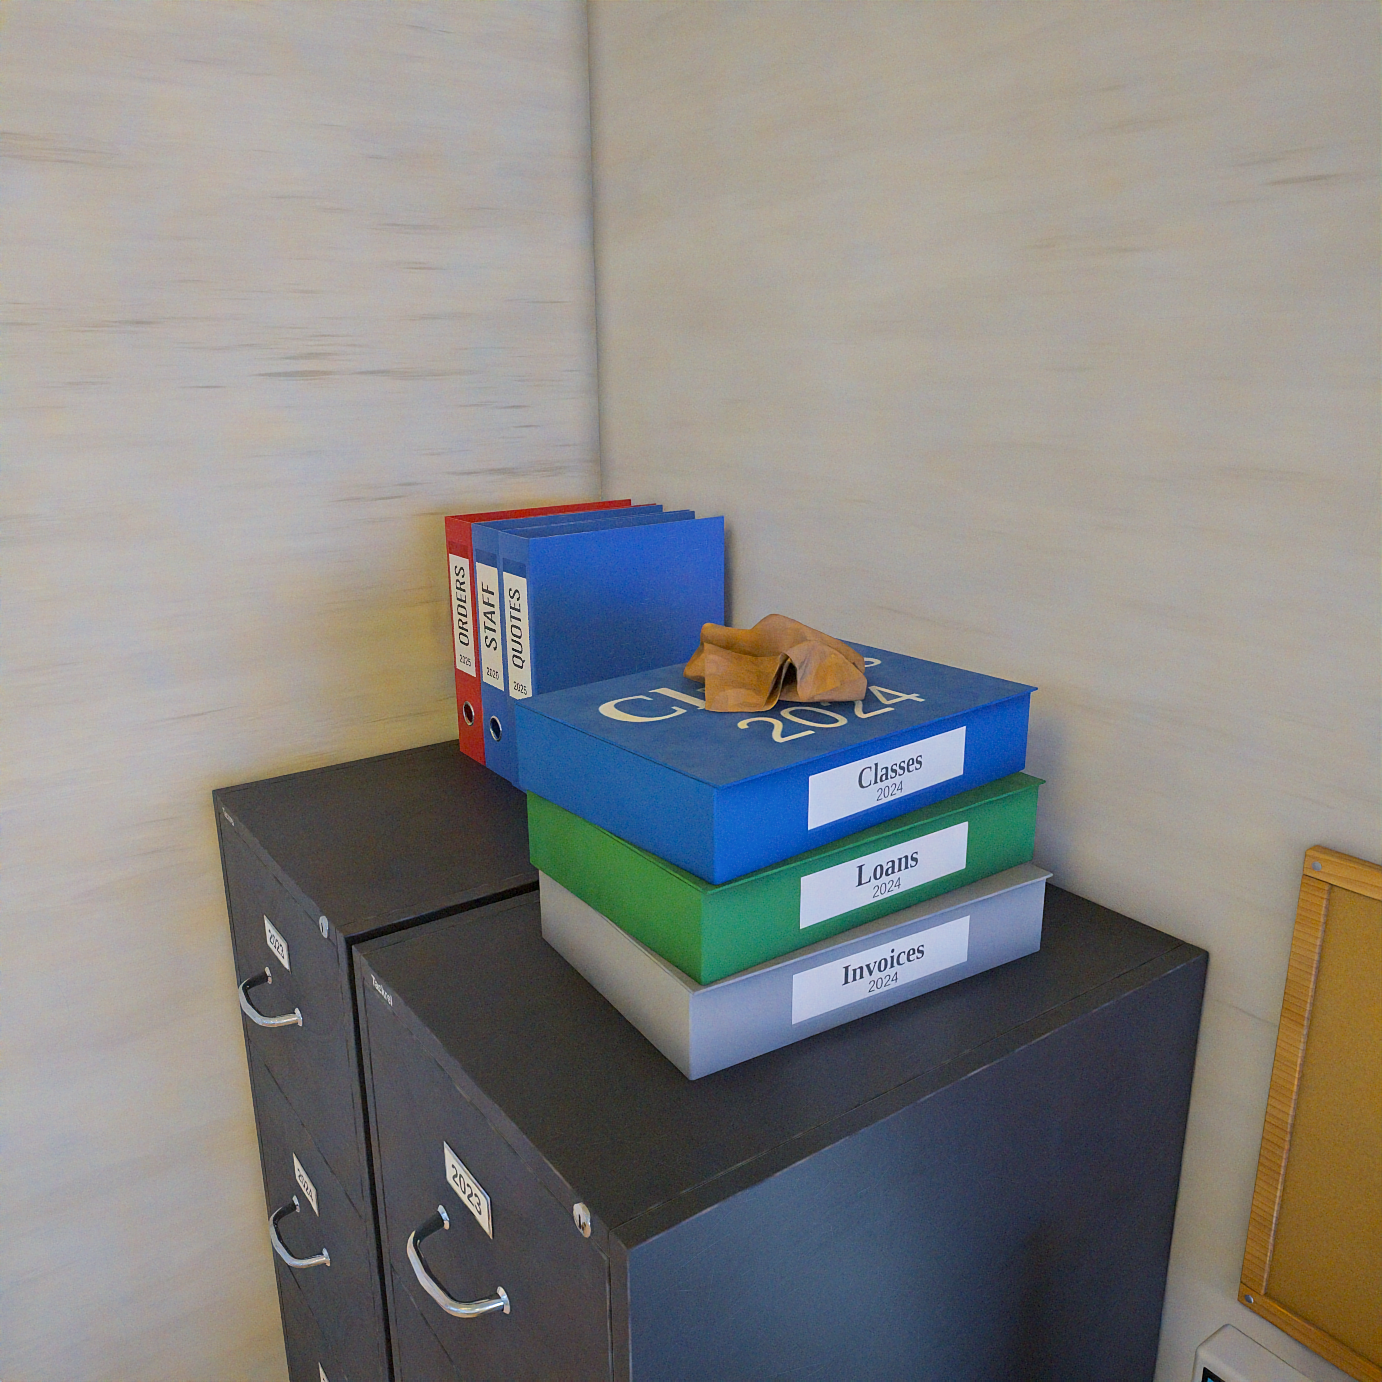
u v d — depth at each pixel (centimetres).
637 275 160.2
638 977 92.1
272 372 146.3
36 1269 154.5
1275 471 93.4
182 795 151.6
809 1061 89.5
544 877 105.9
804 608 143.4
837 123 125.3
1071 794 115.2
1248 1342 84.8
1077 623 111.2
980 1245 94.0
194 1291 168.5
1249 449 94.8
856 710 97.0
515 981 101.2
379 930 111.3
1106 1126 101.5
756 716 95.7
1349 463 88.7
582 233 166.3
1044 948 105.9
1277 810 98.1
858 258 126.2
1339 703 92.4
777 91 131.9
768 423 143.0
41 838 143.0
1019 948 103.9
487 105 154.3
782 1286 80.4
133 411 138.2
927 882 97.5
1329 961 95.4
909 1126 84.7
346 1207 126.1
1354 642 90.6
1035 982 100.3
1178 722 104.3
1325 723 93.5
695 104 144.0
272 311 144.7
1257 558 95.8
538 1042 92.3
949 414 119.6
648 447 165.1
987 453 116.5
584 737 93.1
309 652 157.1
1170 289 97.9
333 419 152.0
